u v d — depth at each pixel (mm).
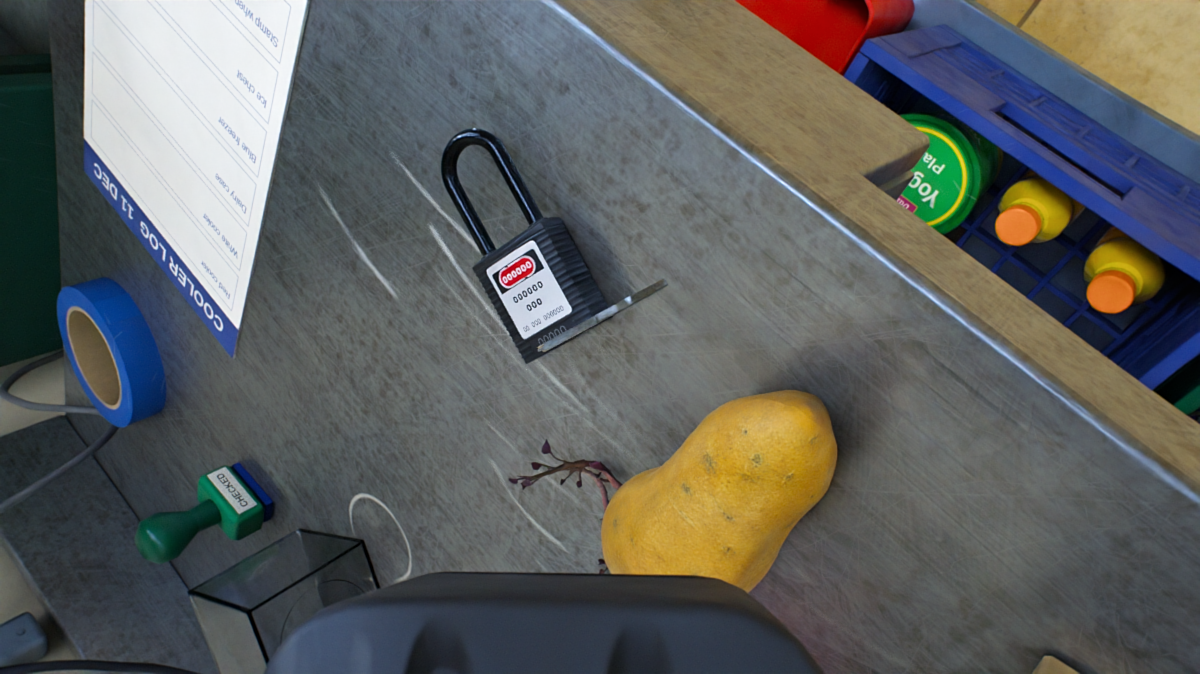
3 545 717
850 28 872
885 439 263
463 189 329
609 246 309
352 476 488
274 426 531
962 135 716
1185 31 888
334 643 68
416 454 437
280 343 492
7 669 552
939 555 264
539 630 67
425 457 433
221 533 646
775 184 259
